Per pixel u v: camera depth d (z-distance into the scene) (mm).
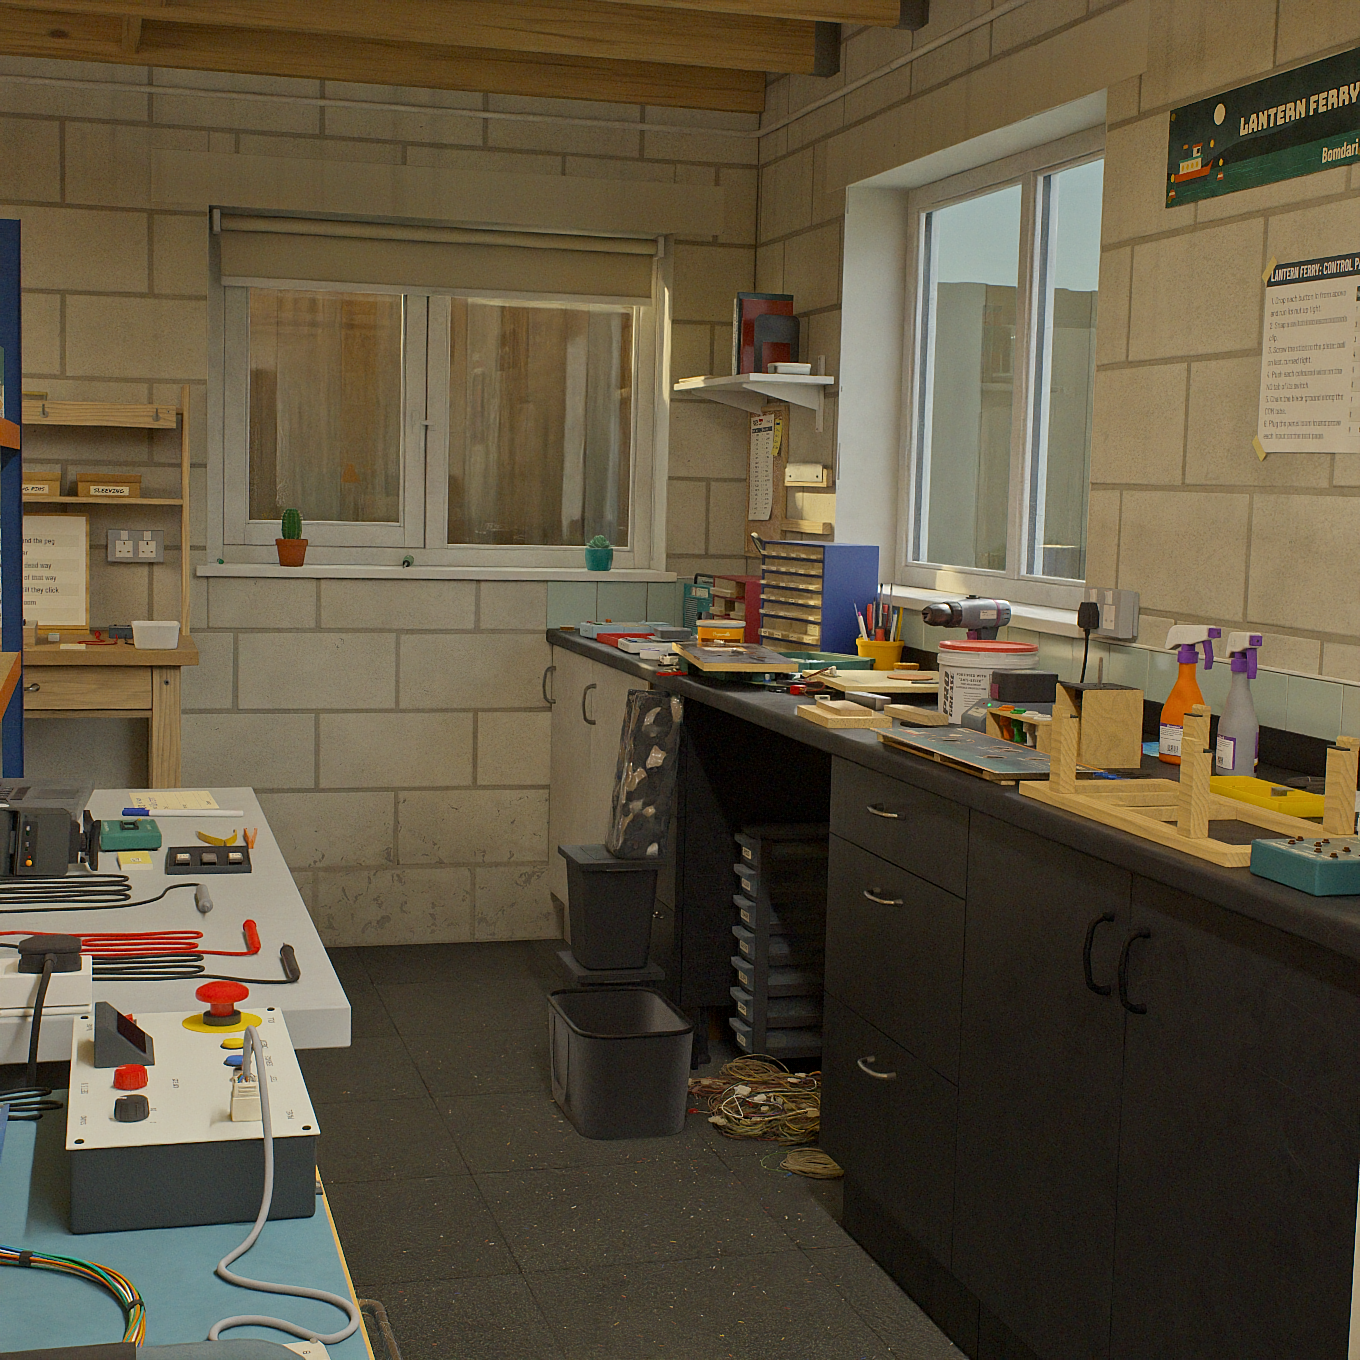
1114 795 2783
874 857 3392
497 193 5667
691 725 4554
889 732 3387
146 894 2095
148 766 5523
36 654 4837
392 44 5507
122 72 5370
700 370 5879
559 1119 4262
